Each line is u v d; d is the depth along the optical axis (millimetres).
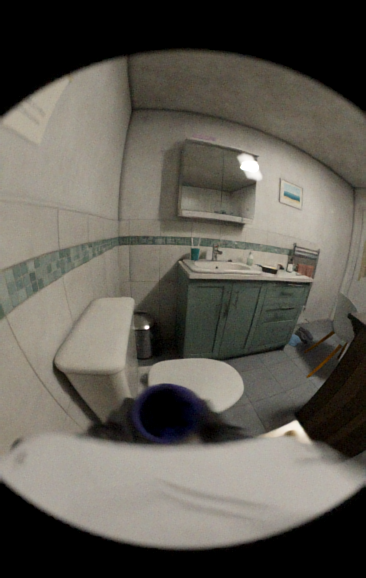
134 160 991
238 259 1523
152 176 1086
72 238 453
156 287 1493
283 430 202
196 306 1141
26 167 158
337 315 1086
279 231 1479
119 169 952
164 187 1146
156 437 77
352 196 1393
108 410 425
